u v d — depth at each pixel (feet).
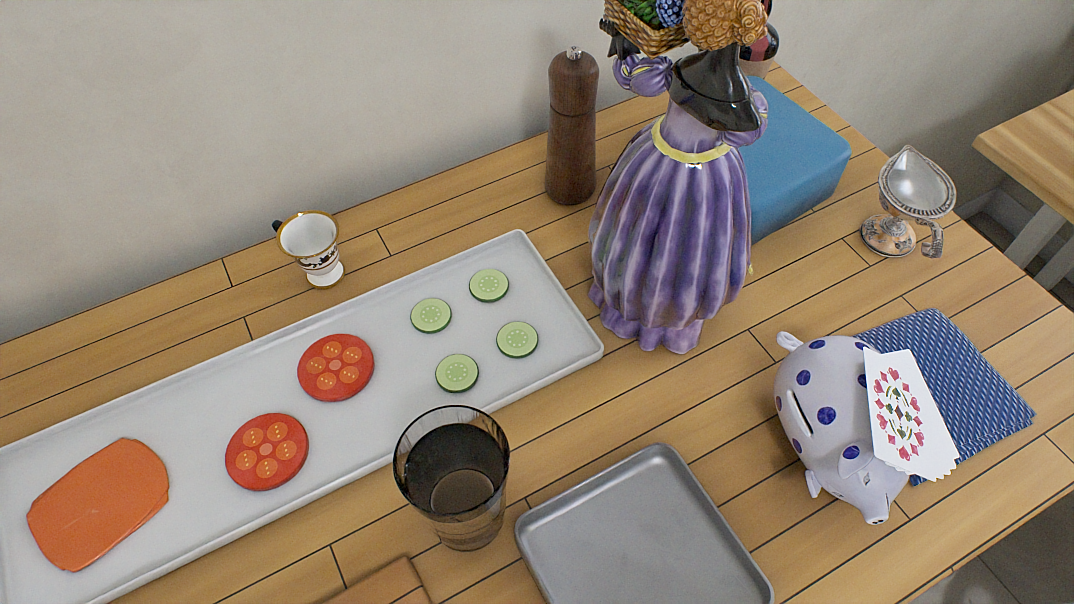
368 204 2.598
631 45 1.757
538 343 2.241
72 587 1.847
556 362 2.202
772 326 2.275
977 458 2.016
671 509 1.938
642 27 1.620
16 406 2.156
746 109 1.581
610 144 2.754
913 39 3.802
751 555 1.875
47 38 1.798
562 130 2.316
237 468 1.995
